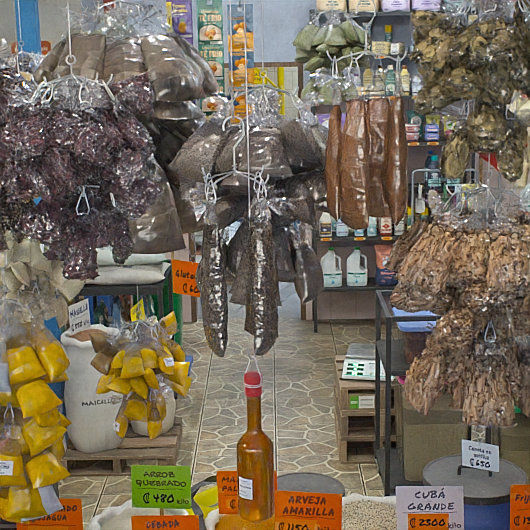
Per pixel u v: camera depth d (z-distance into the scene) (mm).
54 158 1770
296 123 2105
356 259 7925
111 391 5507
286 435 6036
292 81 11490
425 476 3729
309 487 3850
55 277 2999
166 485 3555
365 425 5770
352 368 5632
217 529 3501
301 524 3186
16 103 1934
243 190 2136
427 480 3697
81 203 1907
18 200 1972
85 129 1778
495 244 1967
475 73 1964
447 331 2013
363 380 5611
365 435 5594
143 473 3554
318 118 7668
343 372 5618
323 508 3167
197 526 3133
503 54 1876
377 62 7864
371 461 5627
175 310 6624
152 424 5736
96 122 1818
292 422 6228
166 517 3134
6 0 7755
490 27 1901
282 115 11295
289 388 6802
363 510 3593
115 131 1854
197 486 4528
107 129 1850
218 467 5623
